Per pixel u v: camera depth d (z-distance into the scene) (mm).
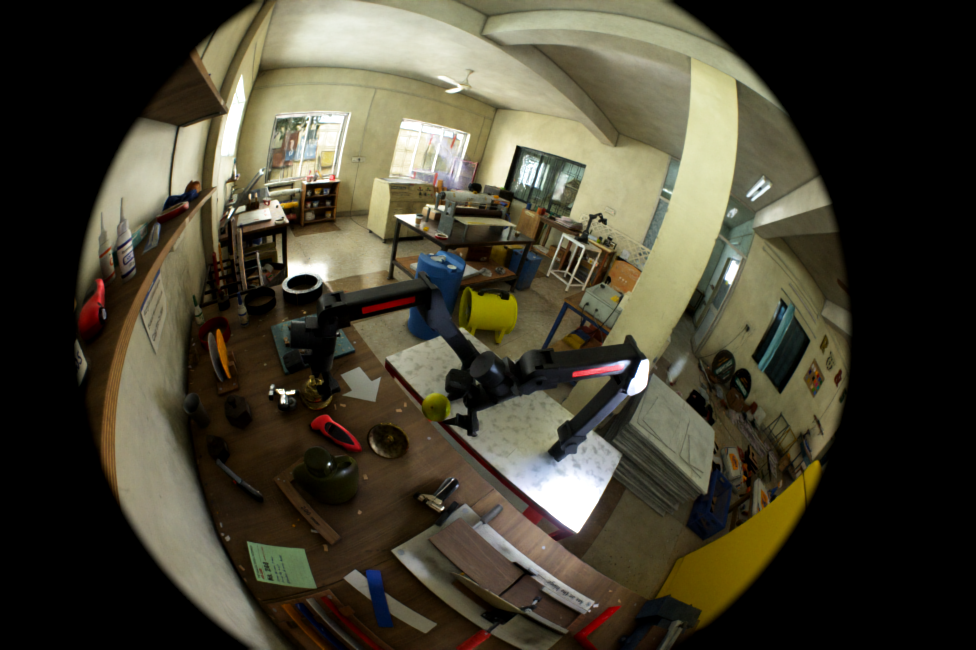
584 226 4573
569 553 432
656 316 1108
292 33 703
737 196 2009
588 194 4285
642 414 1414
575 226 4196
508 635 220
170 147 196
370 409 685
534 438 793
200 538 140
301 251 3022
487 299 2225
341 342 841
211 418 452
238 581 141
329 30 943
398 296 583
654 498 1226
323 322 521
